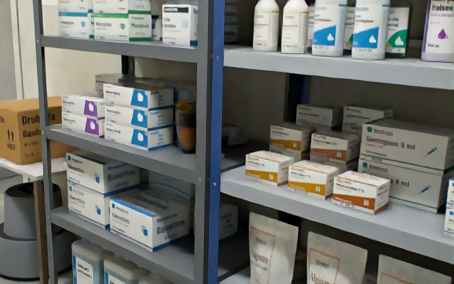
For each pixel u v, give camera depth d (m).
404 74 1.079
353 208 1.261
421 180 1.257
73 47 1.838
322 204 1.288
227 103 2.009
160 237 1.825
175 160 1.643
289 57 1.256
